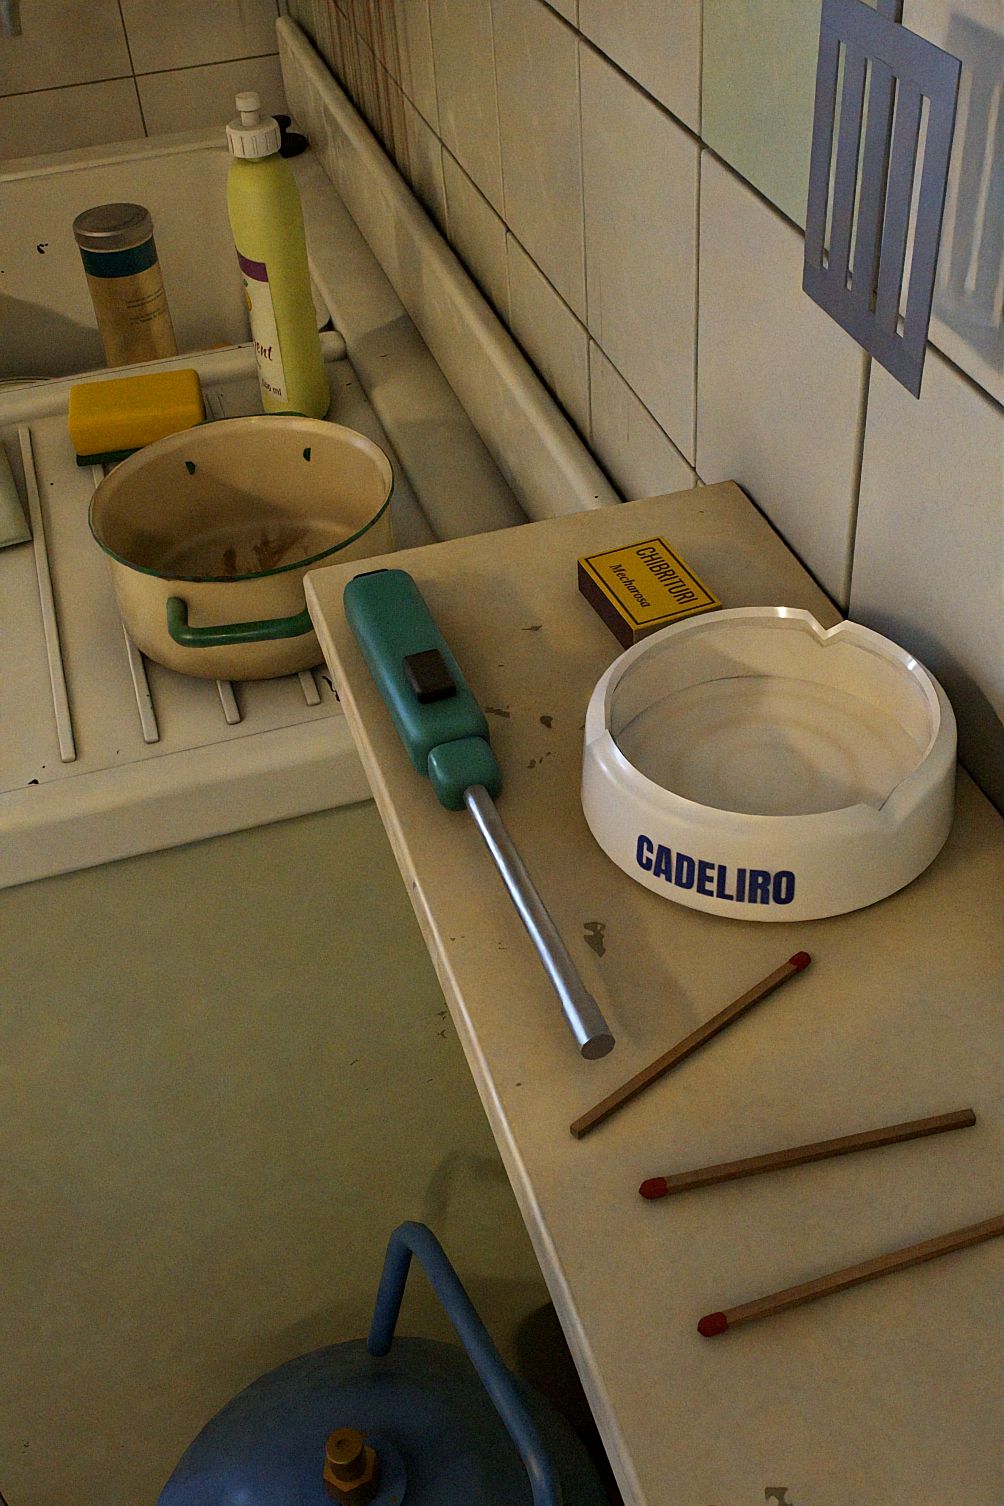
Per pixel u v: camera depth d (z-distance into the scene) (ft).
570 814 1.747
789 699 1.832
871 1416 1.220
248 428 3.224
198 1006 3.133
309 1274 3.787
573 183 2.679
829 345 1.870
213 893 2.964
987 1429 1.208
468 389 3.516
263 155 3.340
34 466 3.643
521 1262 4.017
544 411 3.026
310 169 4.831
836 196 1.438
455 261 3.567
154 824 2.782
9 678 3.052
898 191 1.330
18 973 2.946
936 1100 1.435
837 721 1.798
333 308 4.104
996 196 1.461
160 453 3.172
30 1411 3.801
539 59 2.701
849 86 1.370
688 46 2.072
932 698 1.668
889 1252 1.324
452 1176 3.713
